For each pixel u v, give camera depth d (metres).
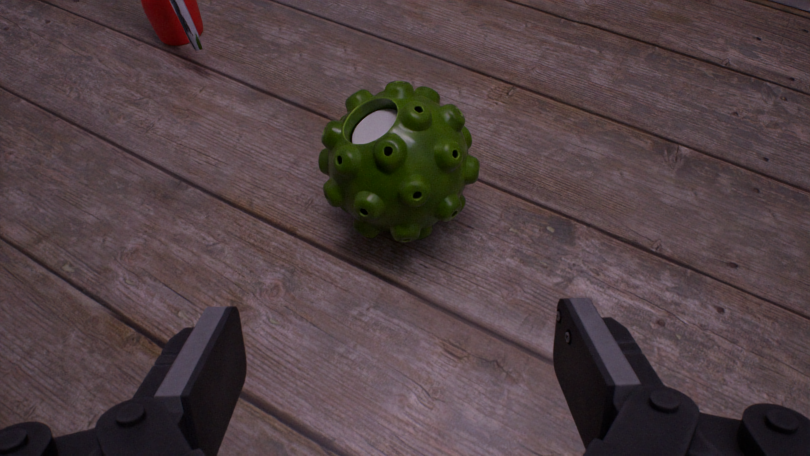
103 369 0.275
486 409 0.259
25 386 0.272
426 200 0.260
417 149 0.257
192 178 0.340
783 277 0.291
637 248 0.304
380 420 0.258
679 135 0.347
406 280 0.298
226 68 0.394
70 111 0.376
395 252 0.307
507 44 0.398
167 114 0.371
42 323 0.290
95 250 0.314
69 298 0.298
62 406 0.266
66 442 0.105
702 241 0.305
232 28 0.419
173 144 0.356
